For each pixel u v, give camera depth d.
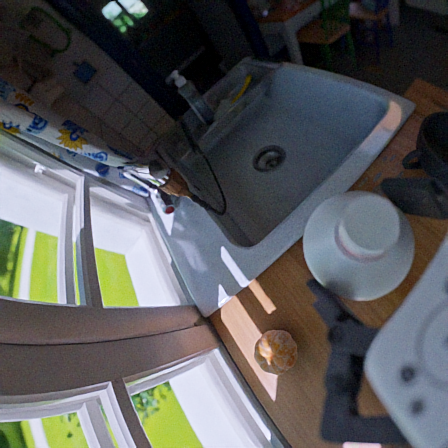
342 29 0.926
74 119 0.661
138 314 0.243
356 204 0.088
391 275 0.092
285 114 0.635
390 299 0.214
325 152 0.511
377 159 0.288
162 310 0.287
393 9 0.971
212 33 1.341
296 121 0.601
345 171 0.302
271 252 0.326
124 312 0.227
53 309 0.153
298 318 0.276
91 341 0.162
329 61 1.101
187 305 0.353
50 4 0.440
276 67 0.506
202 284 0.373
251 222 0.558
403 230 0.096
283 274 0.315
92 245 0.271
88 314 0.184
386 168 0.275
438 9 0.736
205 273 0.379
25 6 0.375
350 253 0.100
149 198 0.576
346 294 0.107
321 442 0.171
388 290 0.094
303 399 0.219
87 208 0.324
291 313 0.284
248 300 0.329
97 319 0.188
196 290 0.375
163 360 0.211
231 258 0.362
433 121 0.194
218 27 1.209
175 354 0.234
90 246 0.266
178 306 0.326
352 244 0.084
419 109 0.509
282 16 0.821
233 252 0.364
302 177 0.525
